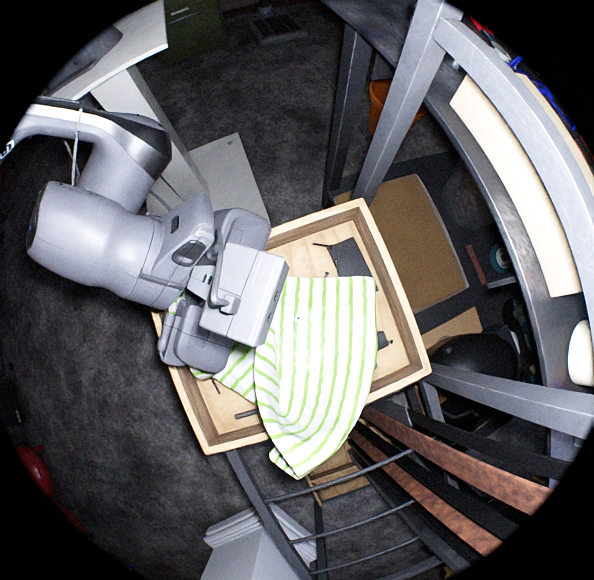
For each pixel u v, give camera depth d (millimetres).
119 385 1081
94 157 232
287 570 677
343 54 392
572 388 192
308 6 1396
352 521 985
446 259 897
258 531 832
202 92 1266
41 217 163
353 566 937
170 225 258
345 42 360
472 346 625
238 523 899
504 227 216
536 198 183
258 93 1251
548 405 152
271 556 706
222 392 463
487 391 254
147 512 992
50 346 1106
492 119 188
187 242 238
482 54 103
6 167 1227
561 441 184
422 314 885
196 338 319
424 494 389
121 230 222
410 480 456
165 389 1078
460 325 873
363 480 962
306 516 994
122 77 420
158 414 1064
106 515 978
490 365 569
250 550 712
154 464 1032
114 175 242
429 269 896
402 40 250
